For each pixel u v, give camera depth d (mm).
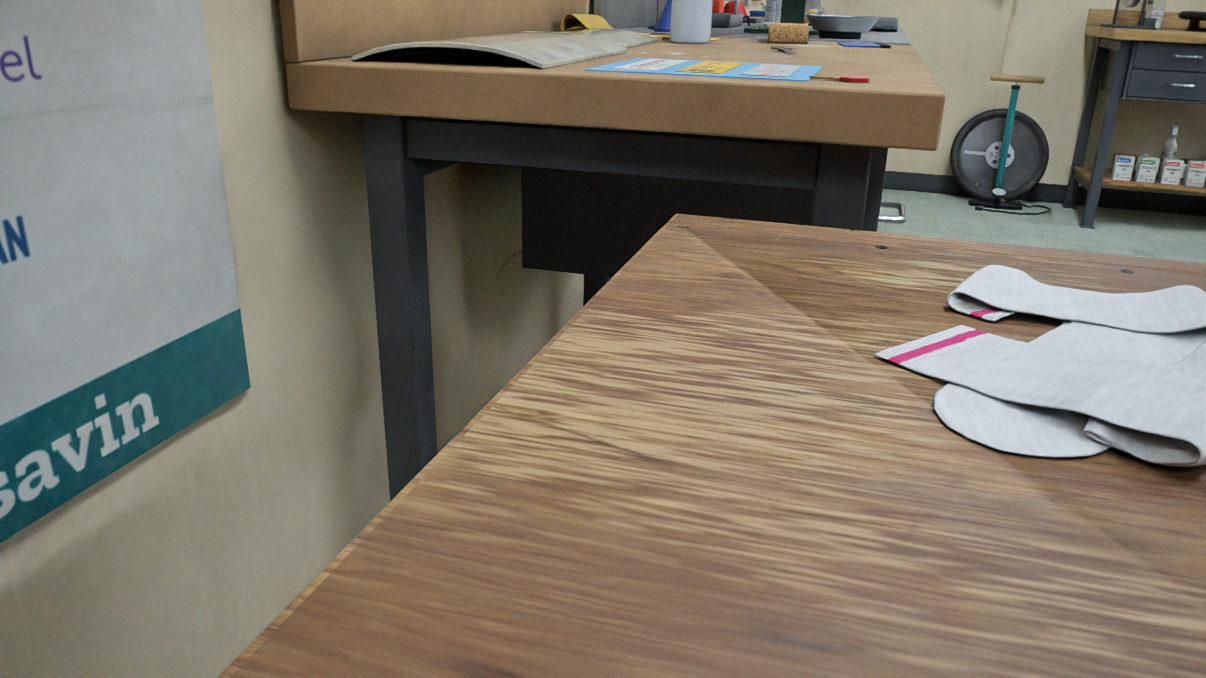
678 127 754
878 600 244
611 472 307
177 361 760
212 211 779
